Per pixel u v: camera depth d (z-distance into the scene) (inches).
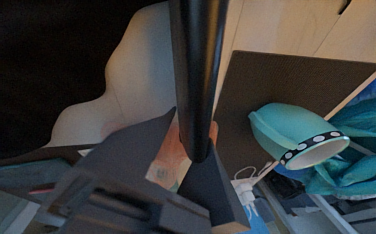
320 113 10.27
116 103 6.58
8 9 3.32
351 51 6.84
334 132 5.39
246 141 11.34
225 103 7.76
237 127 9.65
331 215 55.91
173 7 2.28
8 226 33.67
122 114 7.12
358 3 5.29
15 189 10.31
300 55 6.49
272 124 6.91
